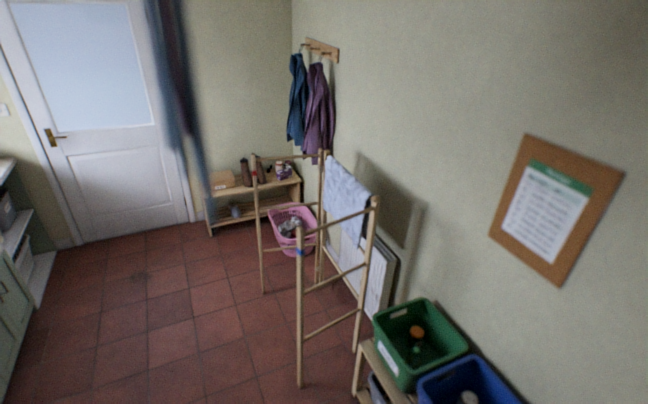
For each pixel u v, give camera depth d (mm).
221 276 2797
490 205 1350
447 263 1648
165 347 2242
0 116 2395
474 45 1278
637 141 883
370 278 2221
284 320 2452
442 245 1657
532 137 1132
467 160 1414
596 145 971
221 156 3204
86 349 2211
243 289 2687
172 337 2306
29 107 2438
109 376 2067
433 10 1429
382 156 1994
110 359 2159
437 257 1709
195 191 3270
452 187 1522
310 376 2108
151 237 3189
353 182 1836
